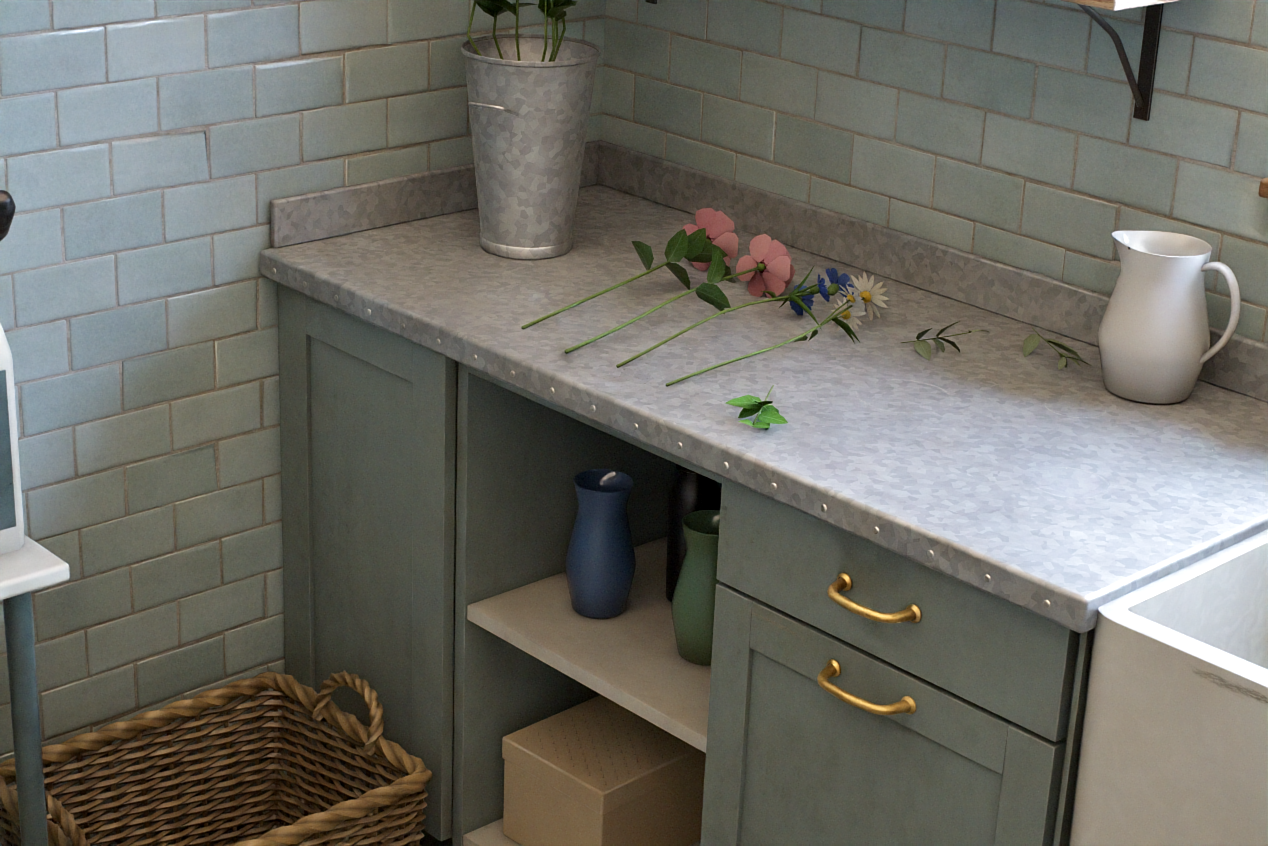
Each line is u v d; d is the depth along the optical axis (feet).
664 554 10.405
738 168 10.738
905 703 7.743
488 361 9.002
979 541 7.333
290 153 10.120
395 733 10.401
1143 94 8.880
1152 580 7.194
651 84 11.069
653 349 8.920
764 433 8.187
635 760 9.917
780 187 10.553
